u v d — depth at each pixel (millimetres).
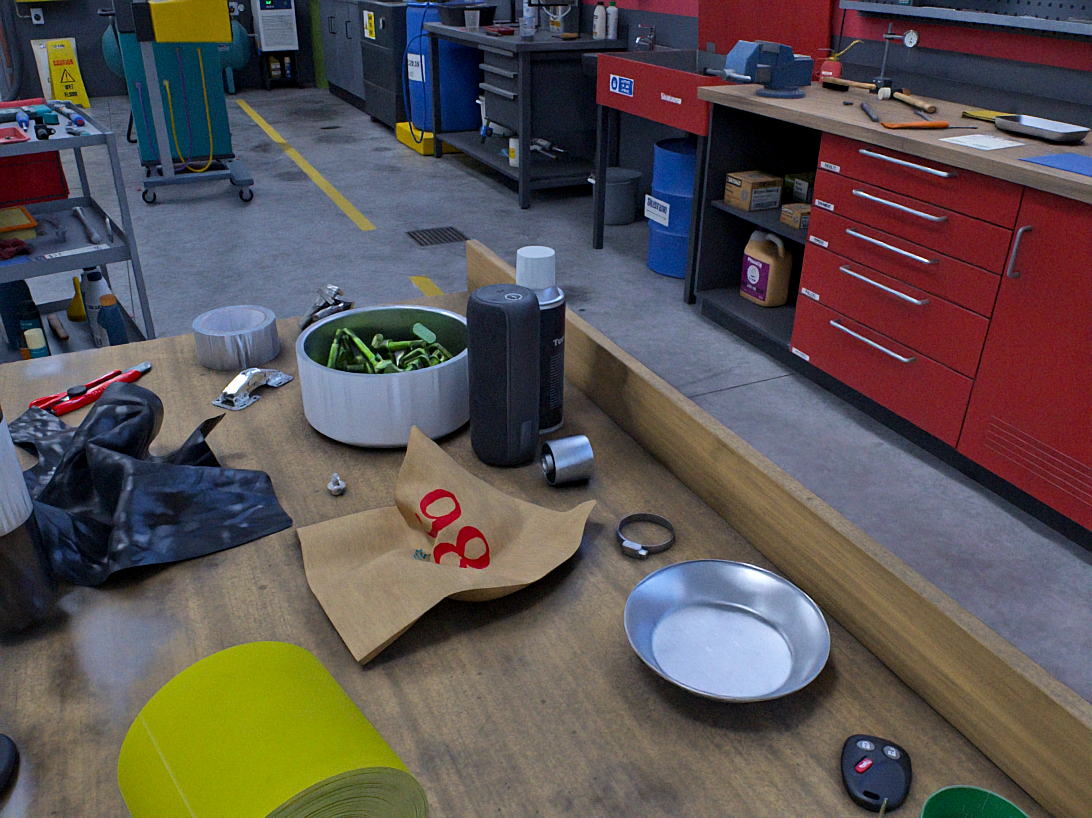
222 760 416
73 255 2455
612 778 561
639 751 581
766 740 589
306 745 423
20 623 650
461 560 737
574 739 589
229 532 780
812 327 2892
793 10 3483
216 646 663
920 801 545
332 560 753
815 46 3436
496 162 5291
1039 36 2605
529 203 4974
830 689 630
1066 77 2589
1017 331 2185
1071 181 1932
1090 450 2061
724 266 3518
